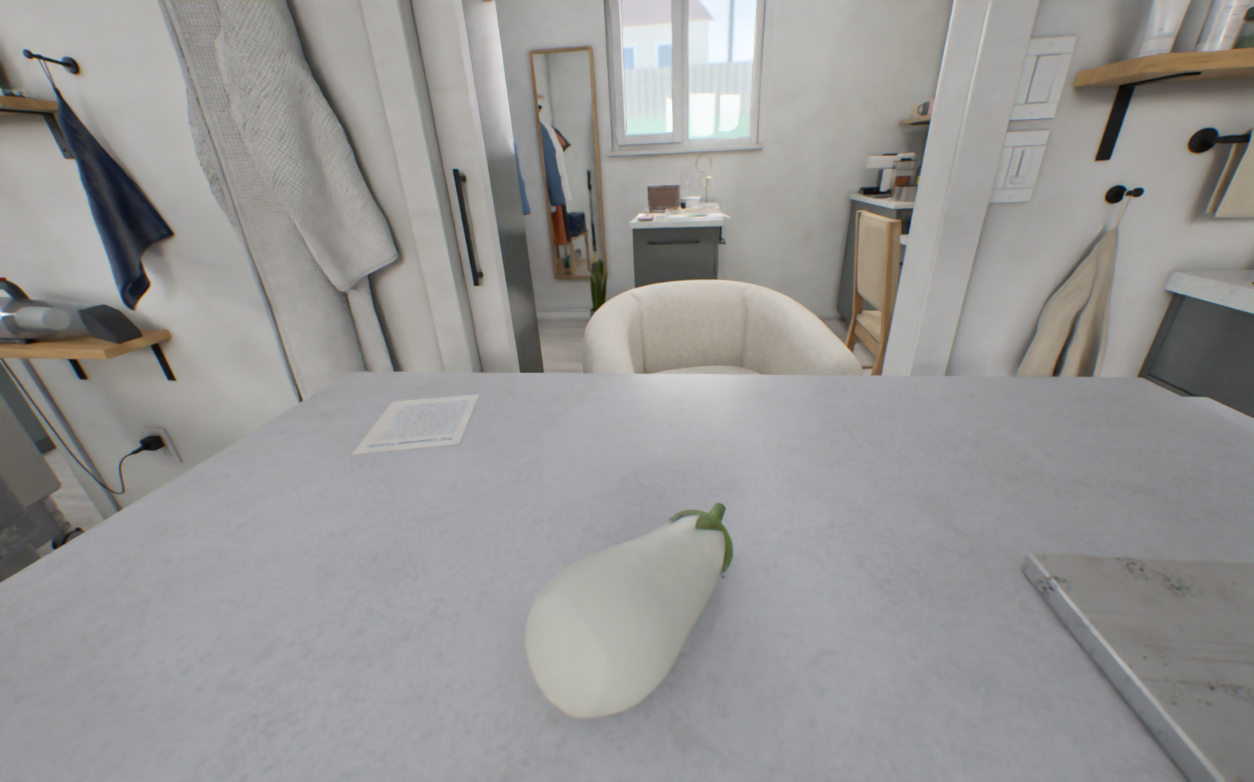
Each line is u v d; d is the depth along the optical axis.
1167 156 0.820
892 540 0.363
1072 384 0.589
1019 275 0.928
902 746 0.237
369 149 0.975
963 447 0.474
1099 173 0.842
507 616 0.315
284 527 0.405
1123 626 0.272
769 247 3.530
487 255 1.081
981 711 0.250
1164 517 0.374
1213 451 0.451
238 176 0.859
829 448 0.482
